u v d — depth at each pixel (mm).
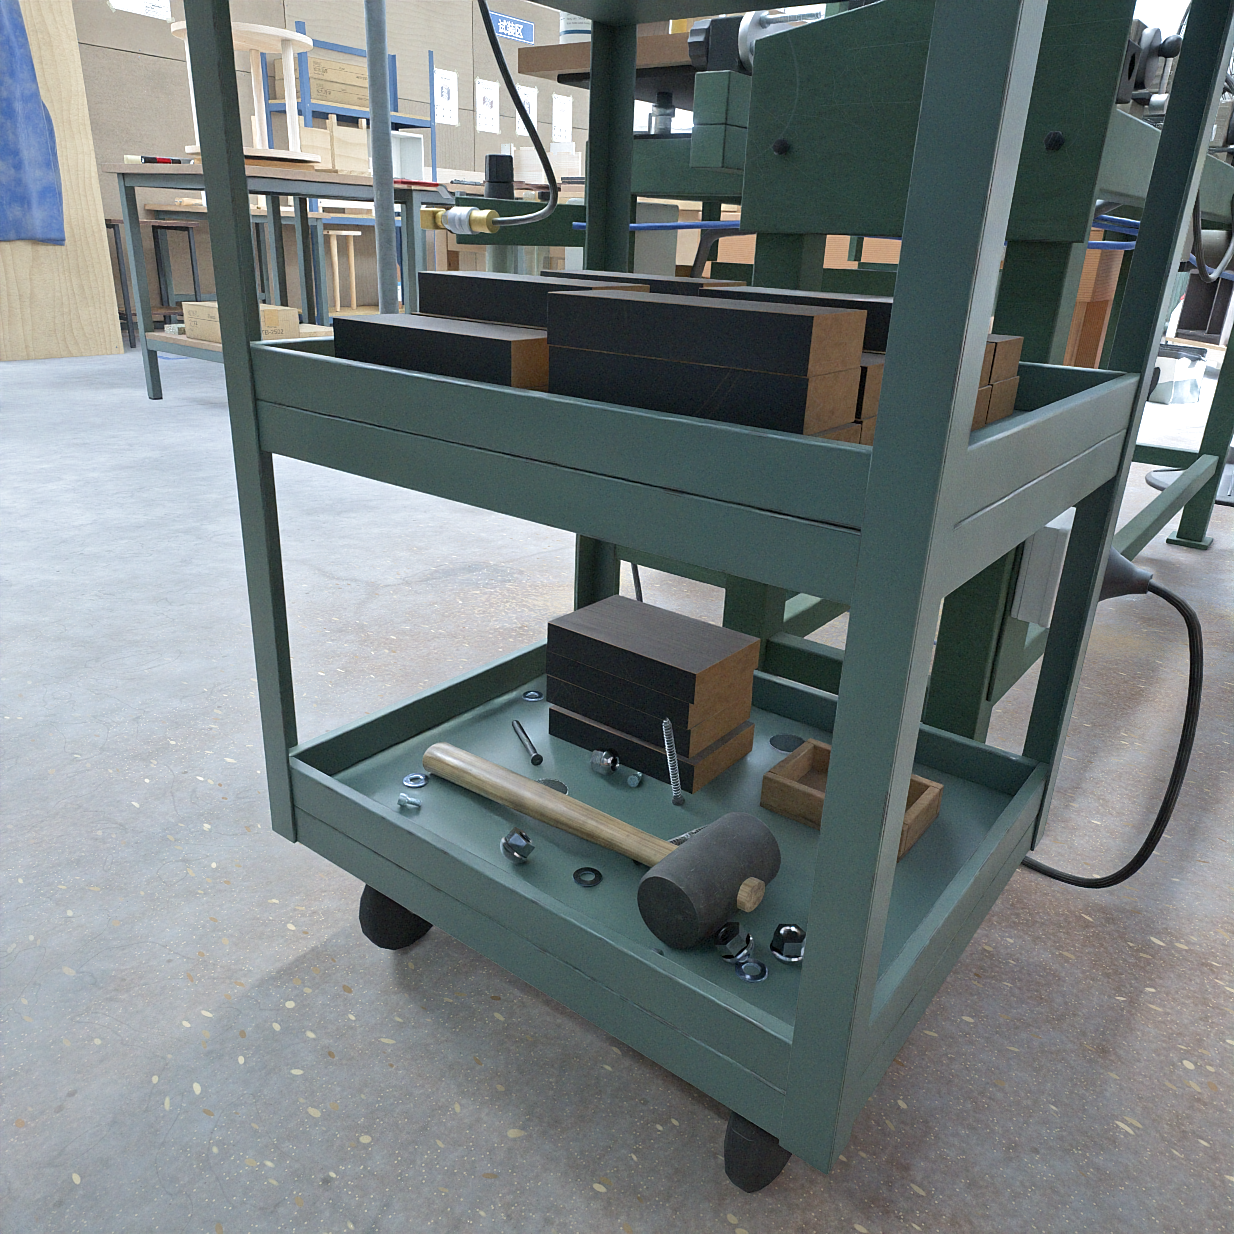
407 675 1386
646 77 1146
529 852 717
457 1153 678
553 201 960
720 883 631
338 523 2068
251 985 818
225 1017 785
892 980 574
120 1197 641
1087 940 913
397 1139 687
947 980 856
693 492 469
